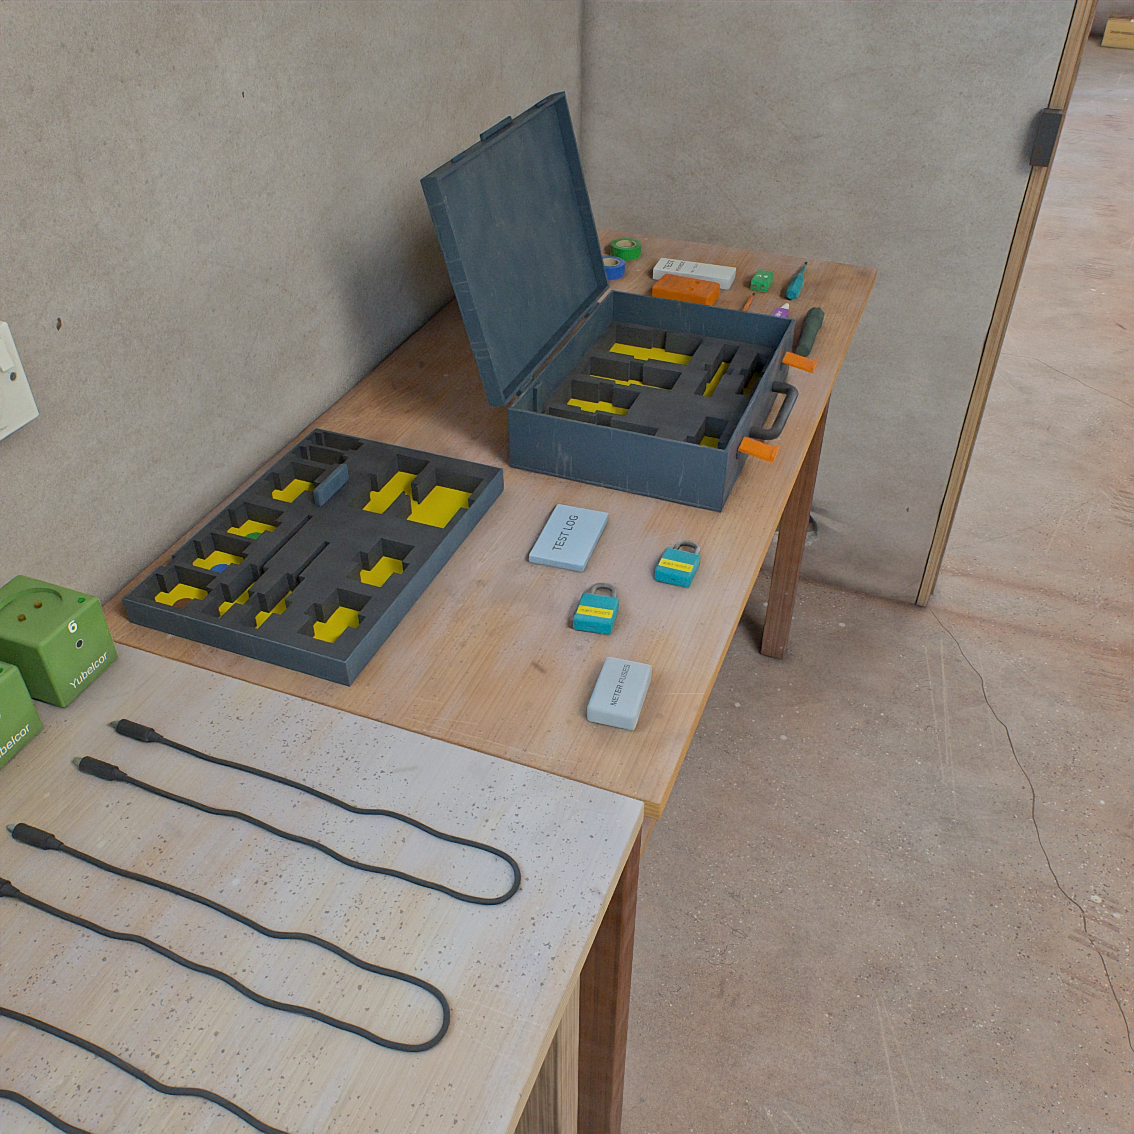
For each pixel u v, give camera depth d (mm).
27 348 911
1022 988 1625
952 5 1671
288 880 736
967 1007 1601
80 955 690
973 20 1672
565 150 1384
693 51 1849
